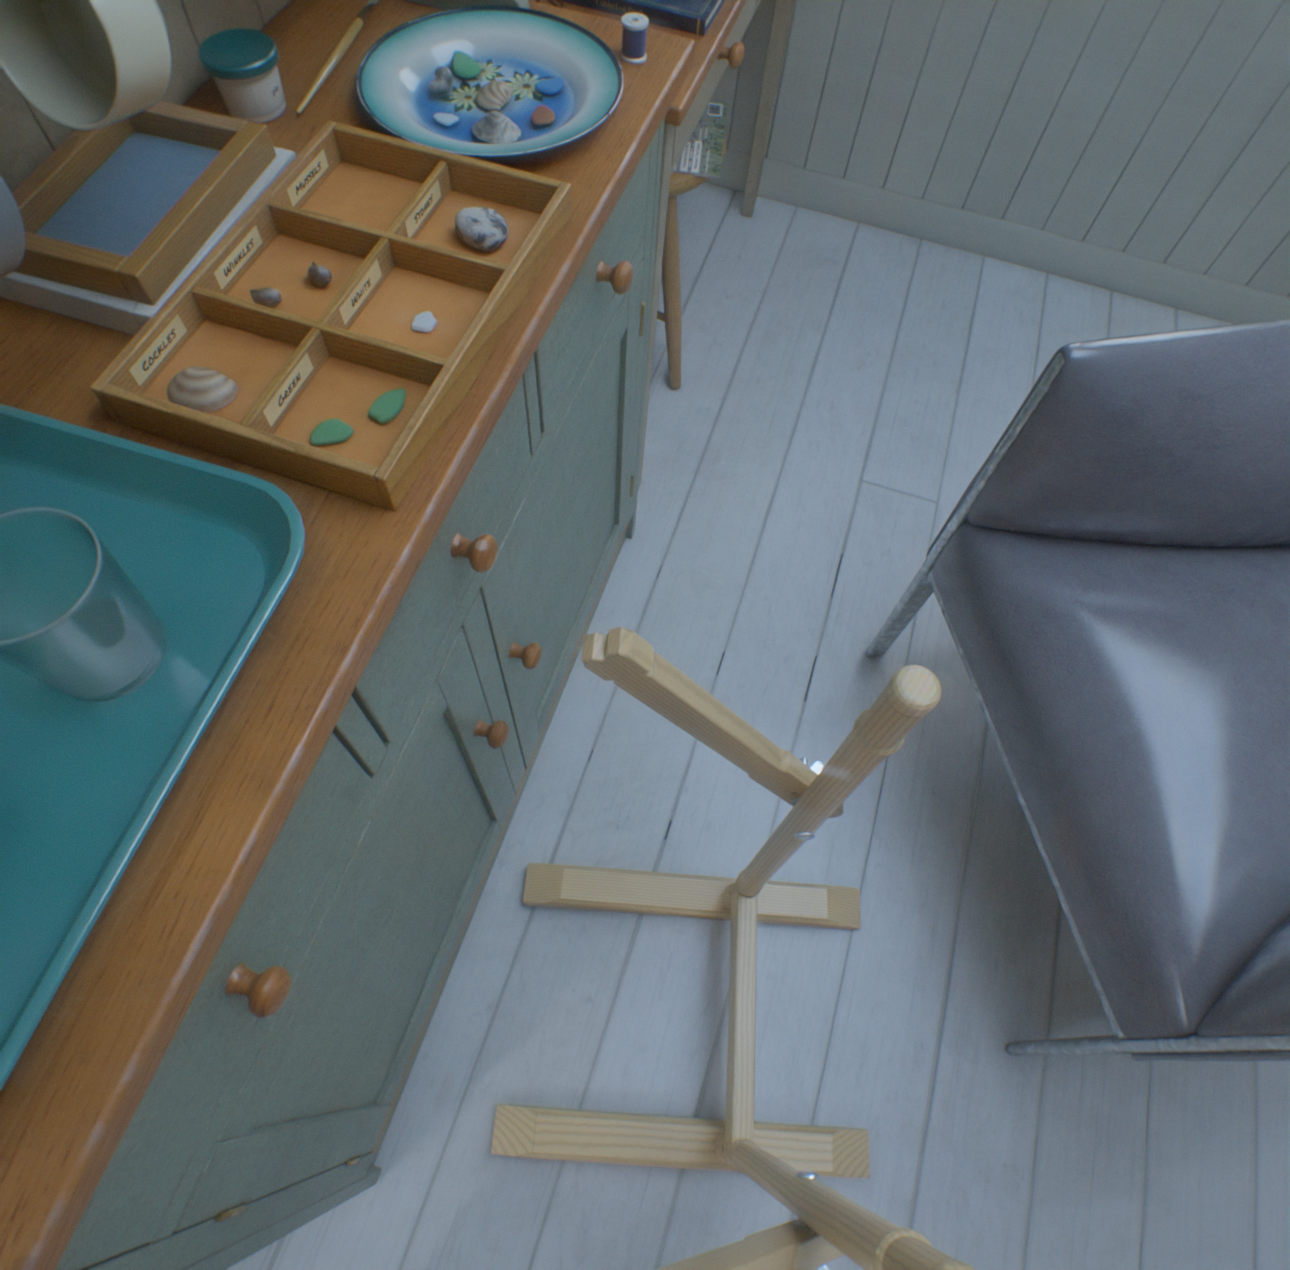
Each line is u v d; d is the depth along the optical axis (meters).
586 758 1.366
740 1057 1.054
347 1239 1.052
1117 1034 0.961
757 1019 1.205
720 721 0.679
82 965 0.404
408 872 0.833
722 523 1.593
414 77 0.739
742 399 1.738
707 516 1.598
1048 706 0.994
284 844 0.522
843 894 1.261
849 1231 0.526
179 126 0.629
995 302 1.927
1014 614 1.038
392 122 0.687
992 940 1.276
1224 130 1.623
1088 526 1.016
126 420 0.546
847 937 1.265
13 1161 0.366
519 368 0.616
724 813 1.340
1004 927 1.286
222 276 0.595
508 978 1.209
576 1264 1.057
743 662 1.463
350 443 0.552
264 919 0.525
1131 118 1.656
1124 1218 1.119
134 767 0.448
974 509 1.066
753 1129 1.019
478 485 0.670
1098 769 0.941
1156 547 1.057
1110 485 0.949
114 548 0.508
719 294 1.876
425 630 0.653
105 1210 0.437
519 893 1.263
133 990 0.401
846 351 1.821
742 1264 0.537
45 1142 0.370
